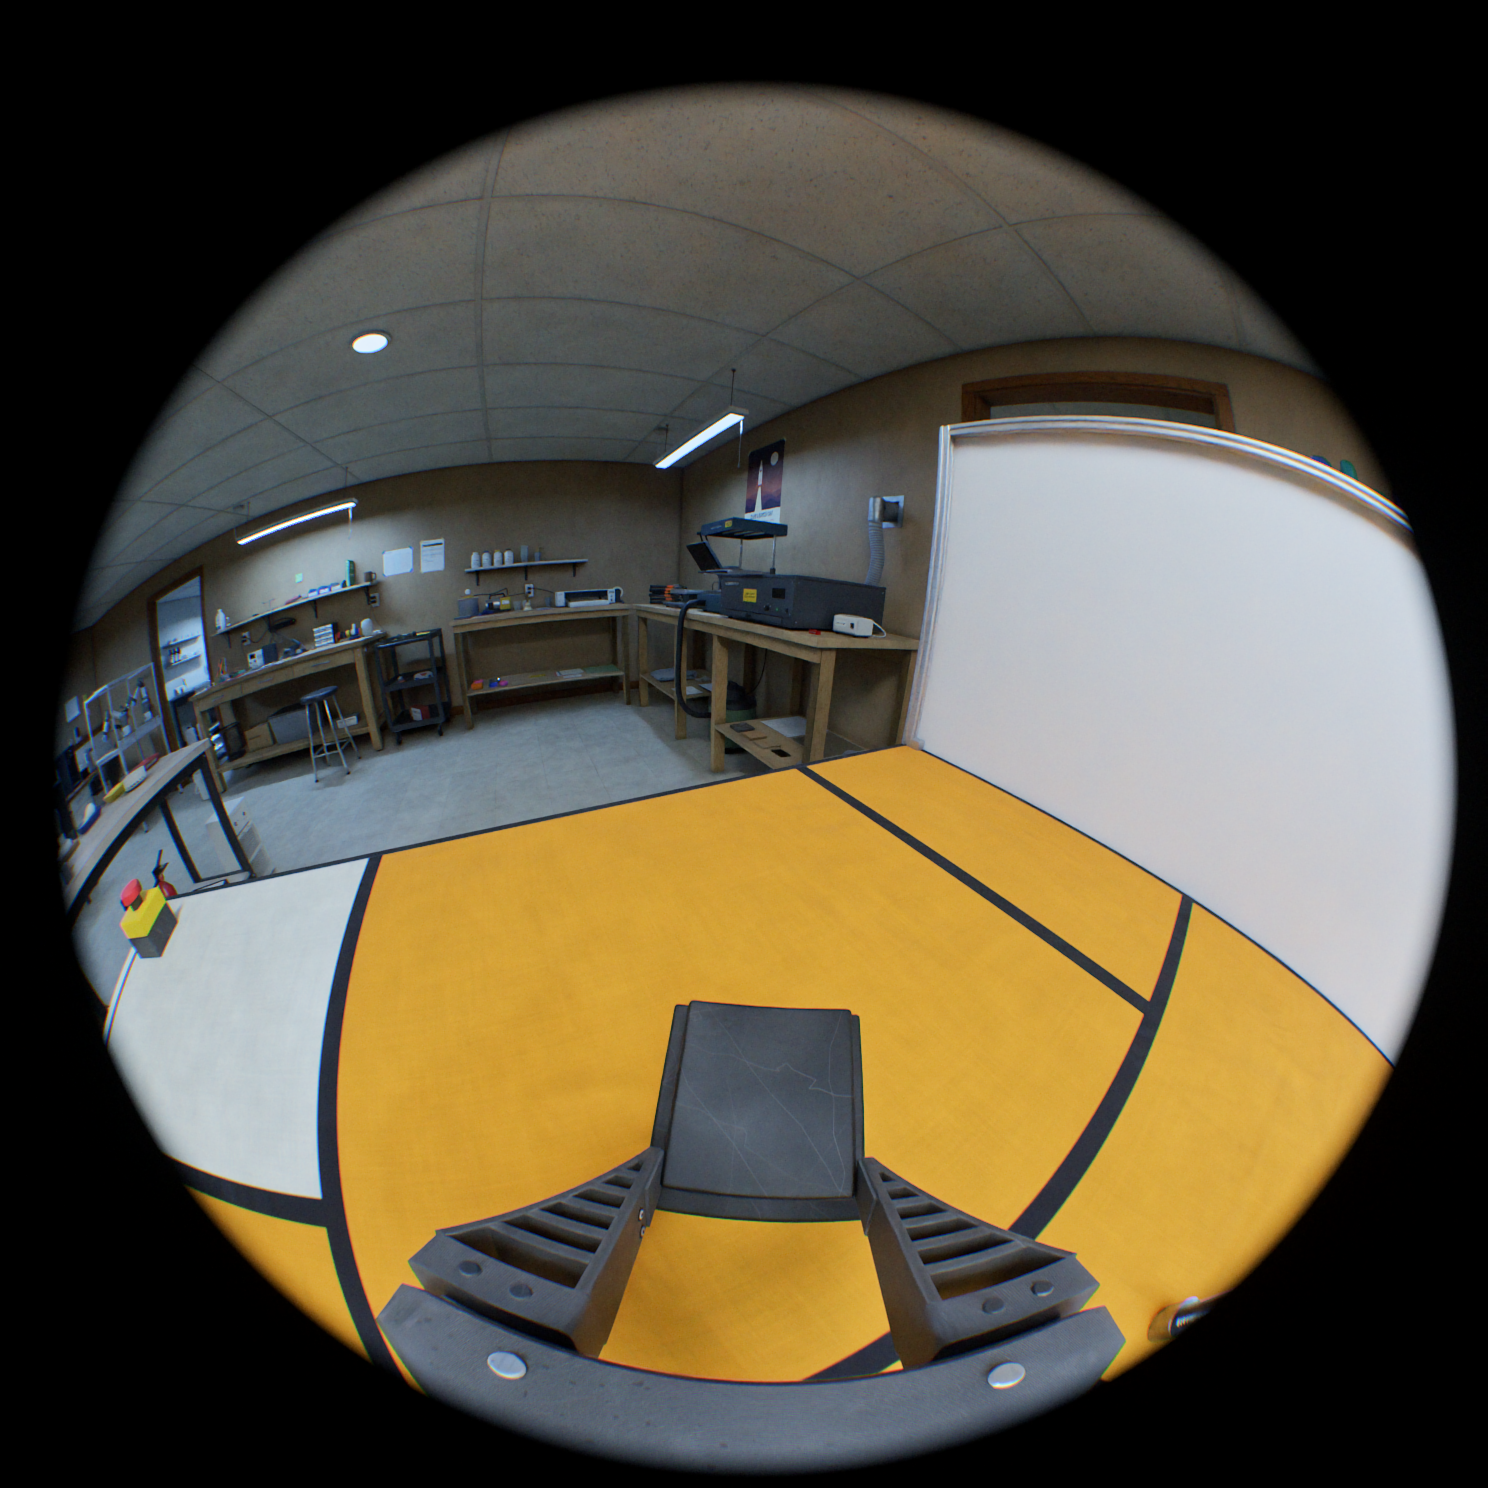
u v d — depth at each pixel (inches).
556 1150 5.84
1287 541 5.18
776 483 89.14
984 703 23.32
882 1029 9.42
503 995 9.26
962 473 19.75
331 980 7.60
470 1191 4.29
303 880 10.76
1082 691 17.60
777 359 52.53
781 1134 3.87
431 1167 4.40
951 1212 2.25
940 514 21.67
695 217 15.34
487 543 108.58
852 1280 3.66
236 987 5.18
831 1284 3.62
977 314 27.53
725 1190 3.27
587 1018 9.17
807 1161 3.57
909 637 68.86
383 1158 3.99
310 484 53.54
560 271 21.45
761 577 64.03
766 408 76.60
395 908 11.10
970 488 19.72
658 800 19.78
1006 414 55.62
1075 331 21.76
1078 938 11.86
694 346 47.82
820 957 11.76
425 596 104.20
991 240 11.91
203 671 87.49
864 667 80.13
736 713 99.16
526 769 90.81
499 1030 8.26
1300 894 7.02
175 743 49.54
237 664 64.89
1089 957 10.96
